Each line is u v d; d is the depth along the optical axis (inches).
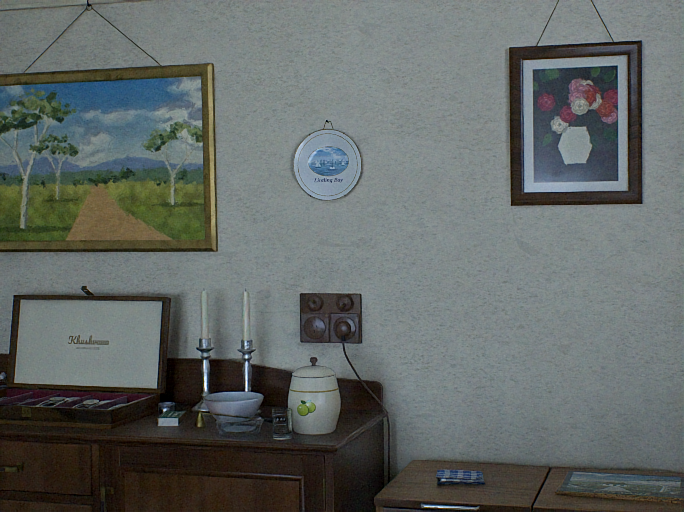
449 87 122.70
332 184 126.52
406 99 124.07
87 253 135.60
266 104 128.58
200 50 130.55
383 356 125.94
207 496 110.86
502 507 102.82
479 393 123.11
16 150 137.25
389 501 105.75
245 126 129.39
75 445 114.36
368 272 126.03
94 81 133.86
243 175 129.69
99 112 133.91
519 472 115.09
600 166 118.29
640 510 100.08
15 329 132.99
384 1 124.32
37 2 135.34
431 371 124.49
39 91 135.97
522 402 121.85
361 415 121.79
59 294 136.86
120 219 133.88
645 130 117.21
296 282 128.42
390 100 124.57
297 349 128.71
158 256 133.04
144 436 111.98
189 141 130.93
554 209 120.10
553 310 120.55
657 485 107.34
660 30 116.41
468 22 121.86
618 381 118.96
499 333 122.24
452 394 123.94
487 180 121.96
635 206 117.79
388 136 124.79
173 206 131.91
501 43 120.97
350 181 125.62
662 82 116.56
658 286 117.46
